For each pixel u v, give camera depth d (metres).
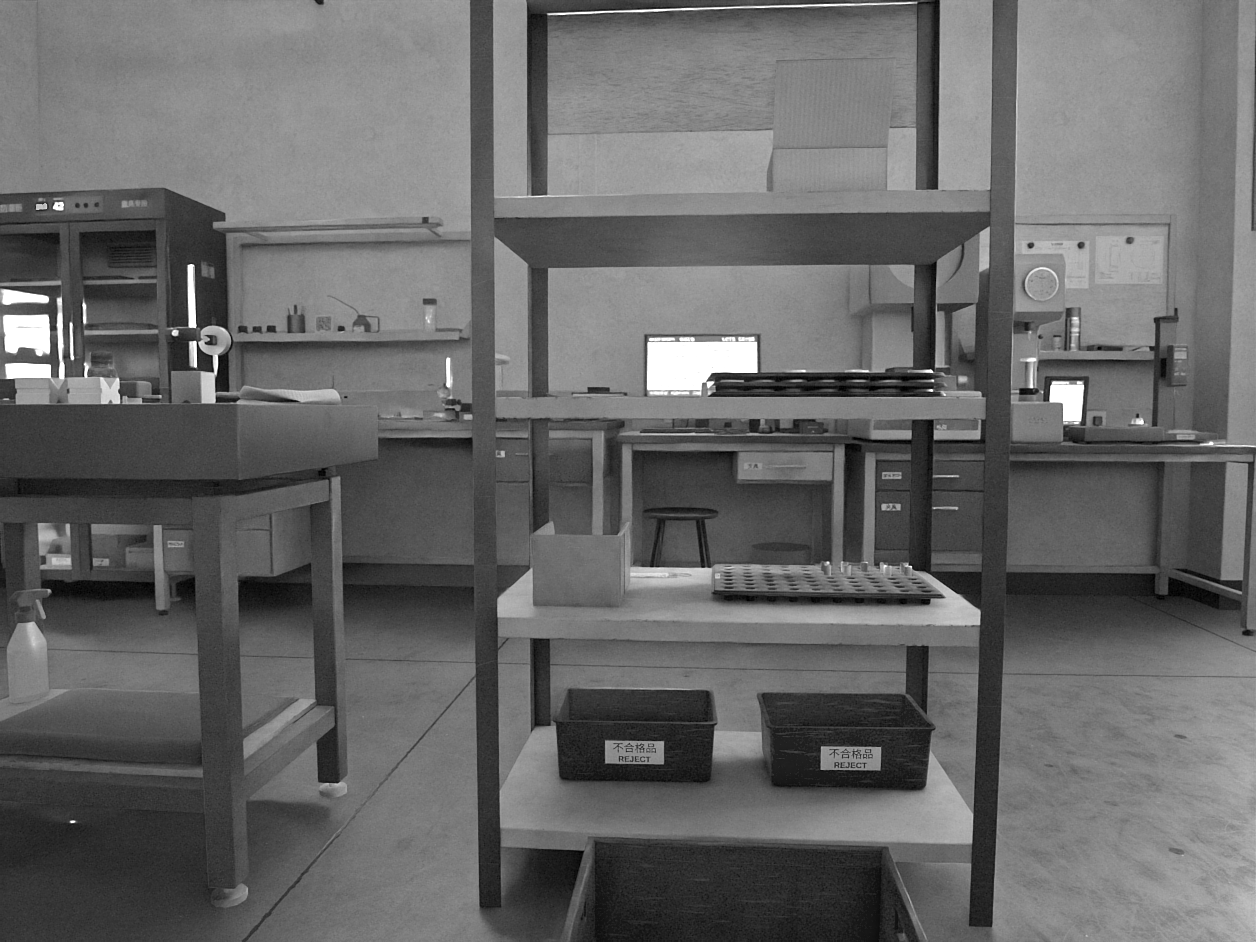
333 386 4.128
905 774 1.632
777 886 1.262
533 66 1.889
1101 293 3.935
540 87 1.891
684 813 1.542
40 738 1.575
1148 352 3.787
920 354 1.864
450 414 3.929
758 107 1.860
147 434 1.385
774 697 1.829
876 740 1.627
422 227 3.866
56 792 1.503
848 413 1.398
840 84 1.380
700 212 1.396
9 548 1.948
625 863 1.278
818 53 1.843
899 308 3.601
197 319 4.019
